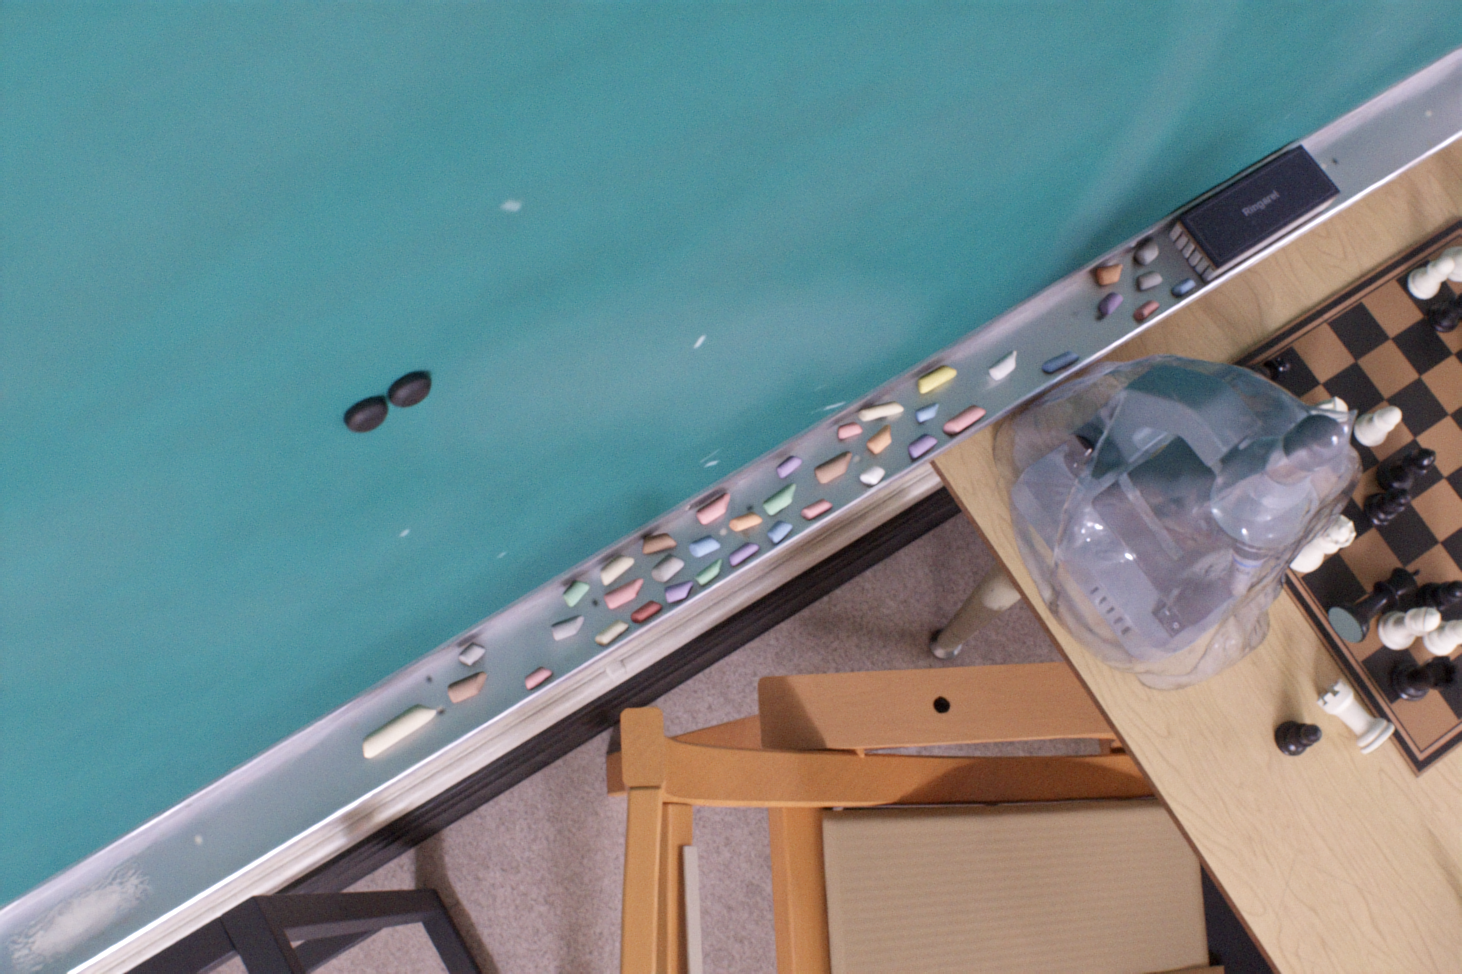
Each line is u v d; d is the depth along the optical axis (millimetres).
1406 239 1056
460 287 485
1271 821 929
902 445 961
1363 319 1033
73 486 450
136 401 427
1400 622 944
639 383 677
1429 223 1060
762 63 465
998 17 536
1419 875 918
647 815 732
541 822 1635
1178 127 809
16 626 516
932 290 821
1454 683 903
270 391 472
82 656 578
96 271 358
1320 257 1050
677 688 1682
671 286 592
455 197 430
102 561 511
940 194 680
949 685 1101
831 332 781
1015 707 1096
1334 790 935
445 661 915
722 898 1612
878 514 1419
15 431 401
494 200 446
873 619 1708
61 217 332
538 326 551
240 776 888
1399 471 975
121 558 518
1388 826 928
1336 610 949
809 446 960
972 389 973
